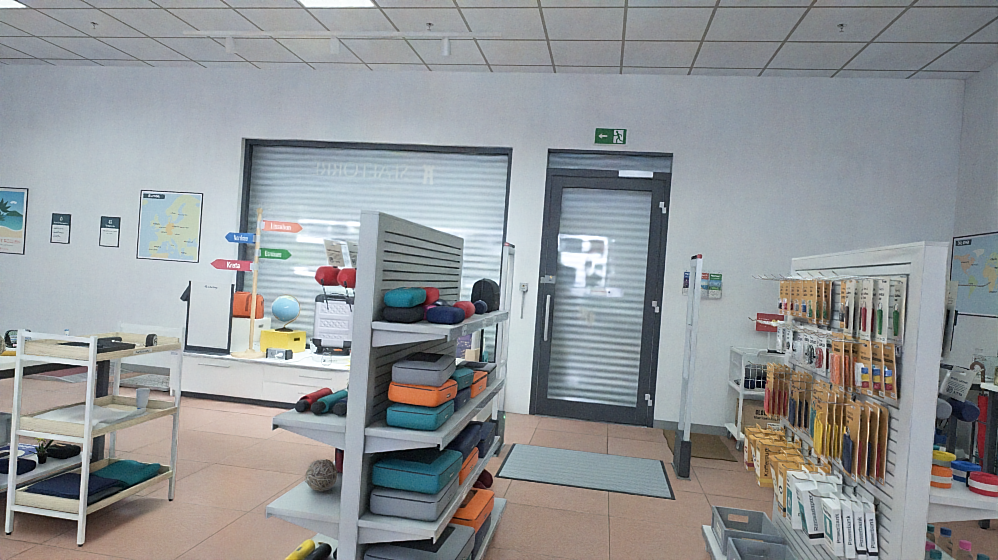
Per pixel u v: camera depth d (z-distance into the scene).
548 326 5.799
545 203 5.805
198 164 6.407
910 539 1.754
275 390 5.342
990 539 3.480
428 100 5.996
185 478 3.536
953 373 1.926
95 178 6.610
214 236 6.376
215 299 5.584
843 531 1.903
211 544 2.752
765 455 2.648
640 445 4.985
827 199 5.394
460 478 2.404
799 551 2.582
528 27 4.780
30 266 6.744
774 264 5.466
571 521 3.309
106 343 2.996
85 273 6.629
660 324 5.629
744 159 5.509
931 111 5.257
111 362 6.561
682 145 5.598
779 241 5.459
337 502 2.166
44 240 6.715
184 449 4.057
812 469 2.308
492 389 2.883
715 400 5.548
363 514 2.078
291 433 4.613
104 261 6.591
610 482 3.980
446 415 2.160
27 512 2.687
